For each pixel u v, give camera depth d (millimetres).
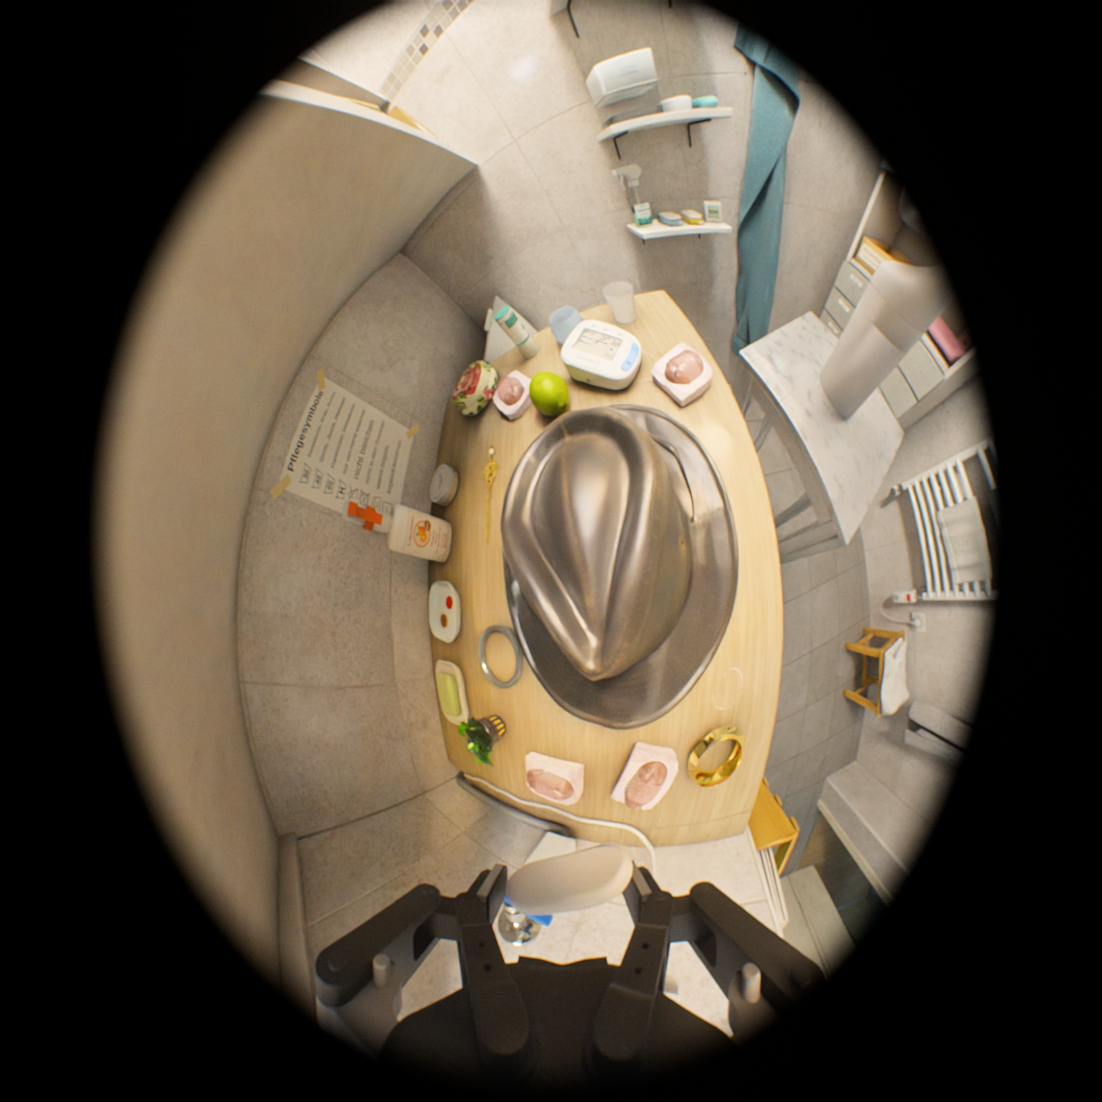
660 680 188
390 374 363
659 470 127
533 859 123
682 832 110
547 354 378
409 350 410
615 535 146
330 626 213
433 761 316
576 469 159
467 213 258
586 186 201
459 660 362
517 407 360
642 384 272
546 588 154
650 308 277
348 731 177
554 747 250
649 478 125
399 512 311
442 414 535
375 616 309
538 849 141
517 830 211
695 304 509
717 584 183
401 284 332
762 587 154
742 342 509
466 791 304
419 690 357
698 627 186
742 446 186
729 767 111
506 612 326
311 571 194
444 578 412
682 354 210
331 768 112
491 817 238
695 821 108
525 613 304
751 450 177
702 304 492
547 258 468
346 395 257
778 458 647
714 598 183
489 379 396
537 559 171
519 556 168
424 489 468
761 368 158
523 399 356
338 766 126
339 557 254
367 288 231
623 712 200
